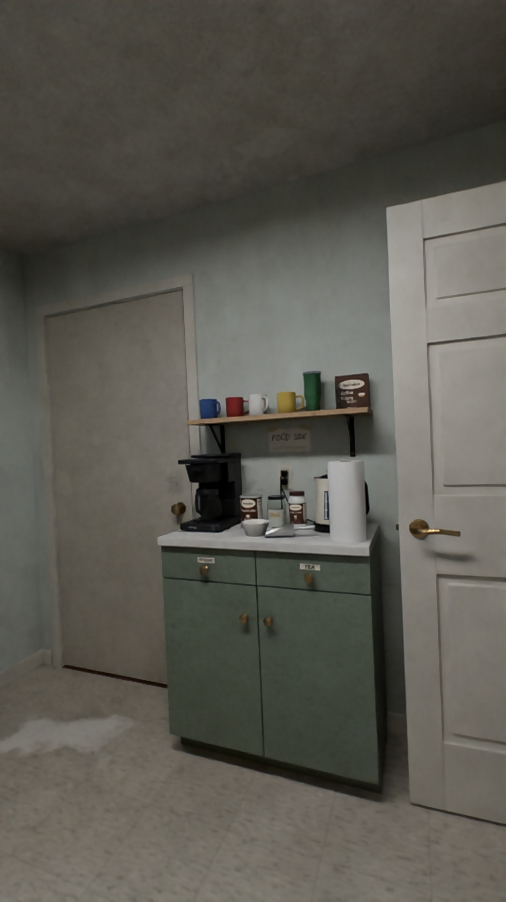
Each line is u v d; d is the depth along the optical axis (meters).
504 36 1.263
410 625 1.419
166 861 1.279
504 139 1.597
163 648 2.229
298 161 1.777
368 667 1.416
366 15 1.183
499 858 1.244
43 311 2.456
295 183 1.899
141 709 2.042
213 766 1.654
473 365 1.339
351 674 1.438
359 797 1.479
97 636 2.392
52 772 1.660
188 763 1.676
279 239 1.933
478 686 1.358
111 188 1.903
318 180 1.860
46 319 2.471
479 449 1.339
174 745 1.782
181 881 1.218
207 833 1.366
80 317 2.375
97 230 2.254
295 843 1.319
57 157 1.690
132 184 1.881
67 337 2.414
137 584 2.280
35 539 2.534
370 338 1.797
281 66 1.330
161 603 2.226
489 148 1.616
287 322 1.930
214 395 2.077
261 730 1.567
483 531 1.338
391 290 1.412
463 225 1.335
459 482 1.361
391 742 1.743
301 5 1.148
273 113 1.516
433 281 1.378
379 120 1.571
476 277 1.330
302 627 1.498
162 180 1.862
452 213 1.345
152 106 1.461
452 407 1.363
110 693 2.190
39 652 2.517
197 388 2.098
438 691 1.395
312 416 1.728
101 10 1.138
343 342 1.839
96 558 2.379
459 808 1.383
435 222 1.362
